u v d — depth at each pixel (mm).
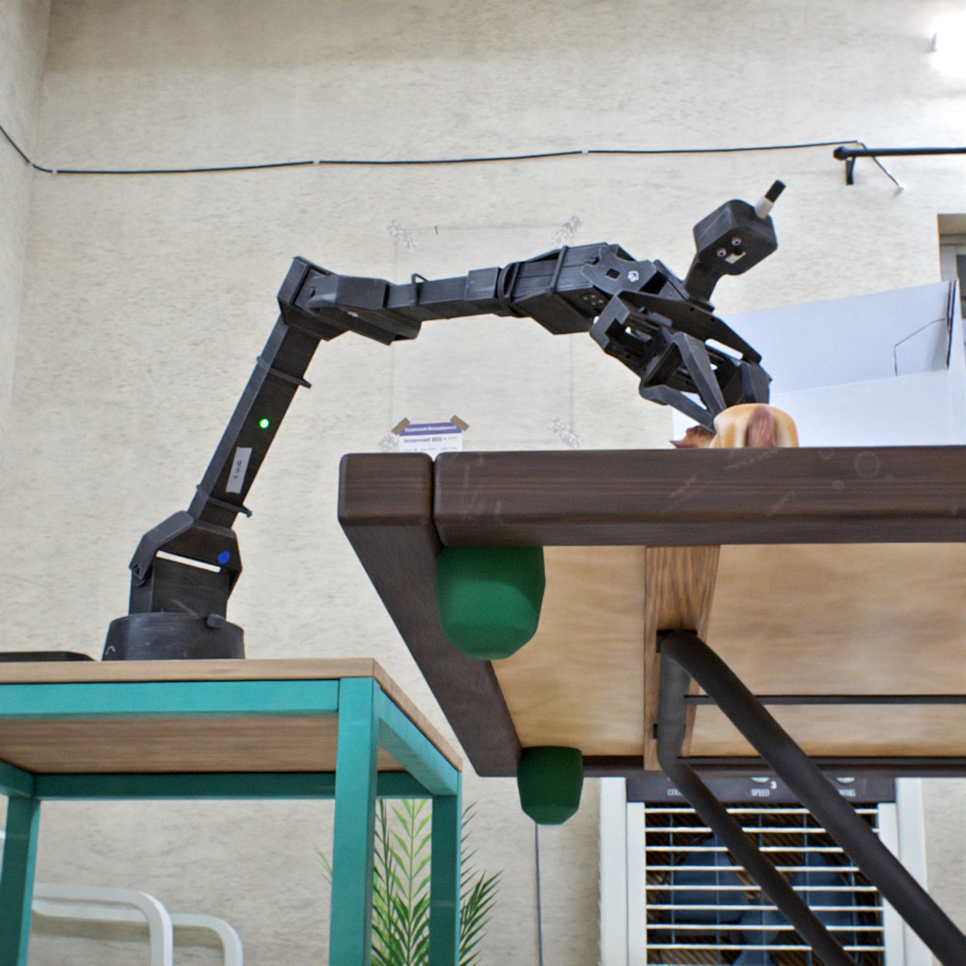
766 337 1655
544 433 3687
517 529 932
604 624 1185
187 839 3493
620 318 1244
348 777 1352
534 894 3405
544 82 3936
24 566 3693
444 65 3970
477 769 1673
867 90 3864
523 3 4001
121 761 1771
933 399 1461
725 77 3902
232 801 3508
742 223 1259
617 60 3937
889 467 913
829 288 3732
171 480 3724
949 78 3856
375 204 3880
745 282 3751
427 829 3459
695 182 3832
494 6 4005
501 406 3713
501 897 3408
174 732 1613
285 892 3446
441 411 3720
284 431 3736
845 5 3932
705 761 1413
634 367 1268
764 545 1003
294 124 3956
